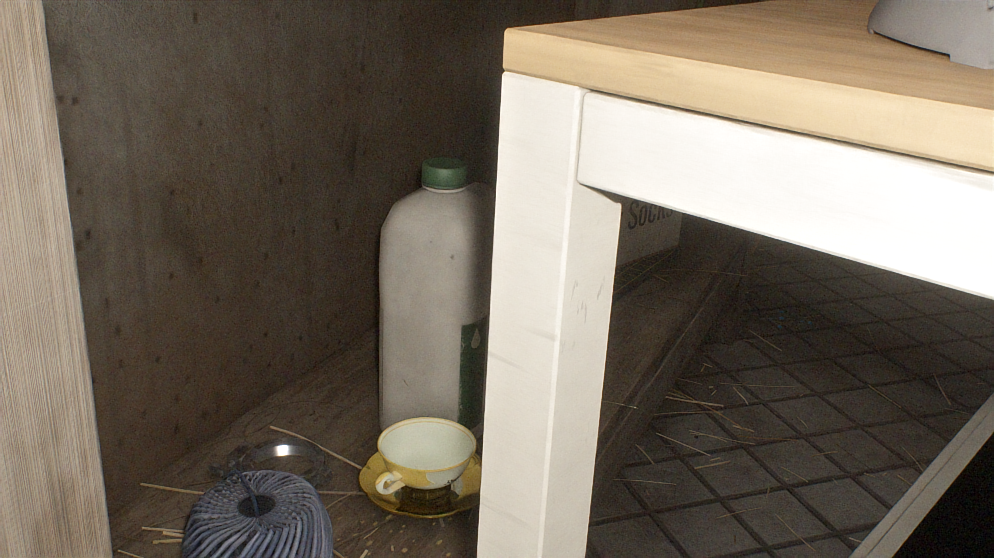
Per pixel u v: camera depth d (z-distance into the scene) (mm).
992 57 319
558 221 362
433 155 1339
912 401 1600
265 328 1058
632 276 1453
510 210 377
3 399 295
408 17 1201
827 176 290
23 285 293
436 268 907
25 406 303
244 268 1001
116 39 786
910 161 274
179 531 839
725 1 2851
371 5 1119
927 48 345
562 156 353
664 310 1347
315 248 1116
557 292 372
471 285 913
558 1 1646
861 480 1371
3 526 305
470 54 1380
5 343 291
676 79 313
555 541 425
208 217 933
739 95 300
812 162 292
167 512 865
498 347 402
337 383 1102
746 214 311
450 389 953
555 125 352
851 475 1381
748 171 307
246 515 733
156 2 817
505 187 376
